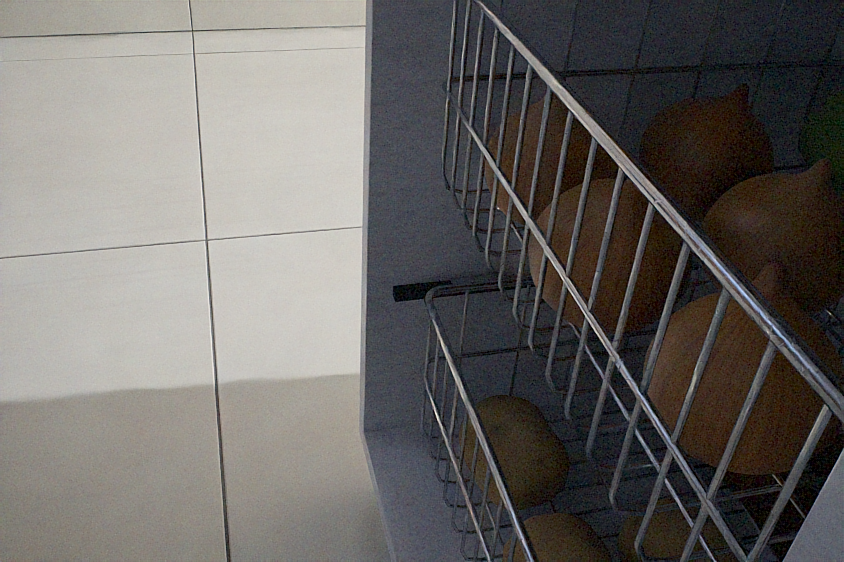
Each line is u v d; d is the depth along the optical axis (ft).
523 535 1.280
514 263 1.865
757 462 0.941
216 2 4.729
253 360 2.589
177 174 3.482
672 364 0.979
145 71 4.313
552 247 1.062
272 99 4.128
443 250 1.793
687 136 1.420
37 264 2.922
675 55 1.641
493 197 1.257
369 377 1.968
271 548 2.046
